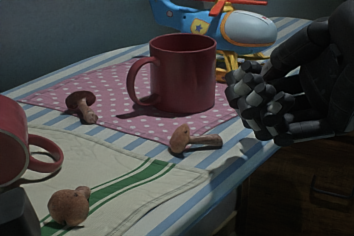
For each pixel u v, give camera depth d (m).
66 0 1.096
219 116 0.841
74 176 0.693
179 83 0.827
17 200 0.535
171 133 0.794
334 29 0.605
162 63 0.821
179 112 0.848
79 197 0.599
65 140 0.773
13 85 1.042
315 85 0.649
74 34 1.138
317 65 0.652
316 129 0.632
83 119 0.834
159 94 0.848
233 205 2.007
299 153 1.685
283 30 1.222
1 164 0.656
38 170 0.679
